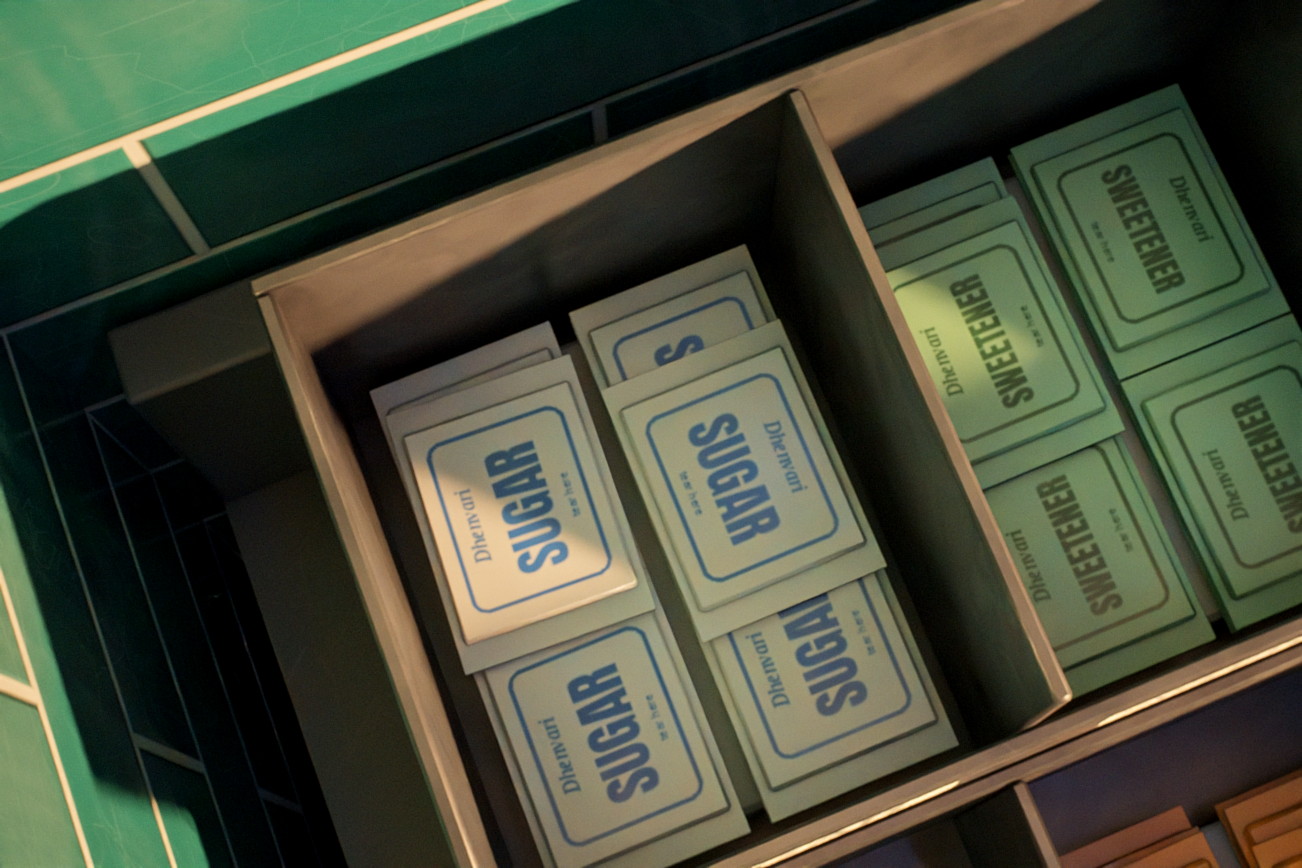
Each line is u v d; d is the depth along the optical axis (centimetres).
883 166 45.7
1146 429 45.1
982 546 37.2
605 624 43.2
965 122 45.1
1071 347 45.0
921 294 45.4
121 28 35.5
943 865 52.3
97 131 38.5
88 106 37.5
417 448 44.0
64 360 48.0
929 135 45.0
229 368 46.1
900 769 42.7
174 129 39.7
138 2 35.0
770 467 43.8
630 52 44.5
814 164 39.1
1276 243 47.1
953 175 46.8
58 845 34.3
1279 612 44.4
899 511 43.9
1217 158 48.6
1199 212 46.2
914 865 52.3
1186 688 43.1
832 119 41.7
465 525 43.6
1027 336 45.1
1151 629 43.8
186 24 36.2
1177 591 44.0
